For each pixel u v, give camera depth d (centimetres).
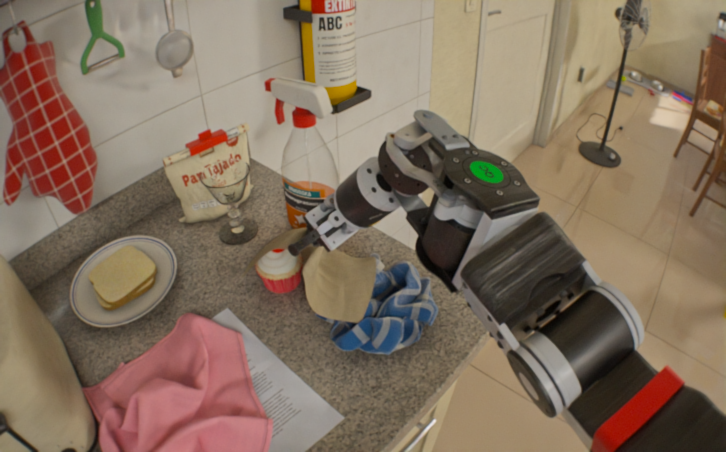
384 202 41.4
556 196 228.7
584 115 311.4
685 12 325.8
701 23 317.6
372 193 41.0
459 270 32.7
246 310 60.1
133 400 41.9
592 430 21.5
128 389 47.6
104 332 55.9
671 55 366.1
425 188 37.6
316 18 77.7
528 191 30.5
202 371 49.3
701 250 190.7
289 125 98.4
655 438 17.0
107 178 68.9
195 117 78.4
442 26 125.6
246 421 43.8
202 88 76.6
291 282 61.4
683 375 135.4
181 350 54.1
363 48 104.8
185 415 44.9
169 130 75.2
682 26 337.6
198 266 66.7
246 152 75.5
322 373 52.4
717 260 183.8
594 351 23.2
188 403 45.2
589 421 22.0
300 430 46.2
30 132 46.0
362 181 41.0
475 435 129.8
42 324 45.0
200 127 80.3
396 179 39.2
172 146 77.2
